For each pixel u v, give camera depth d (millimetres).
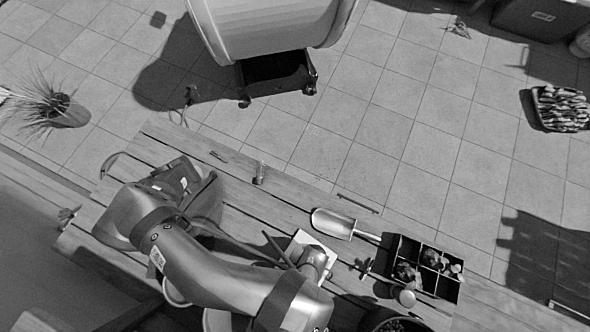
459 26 1995
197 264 182
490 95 1782
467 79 1828
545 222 1490
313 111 1742
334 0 914
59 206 1101
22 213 867
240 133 1687
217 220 647
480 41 1944
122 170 716
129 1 2092
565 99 1652
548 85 1731
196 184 479
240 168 717
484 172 1593
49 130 1698
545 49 1917
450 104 1758
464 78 1831
